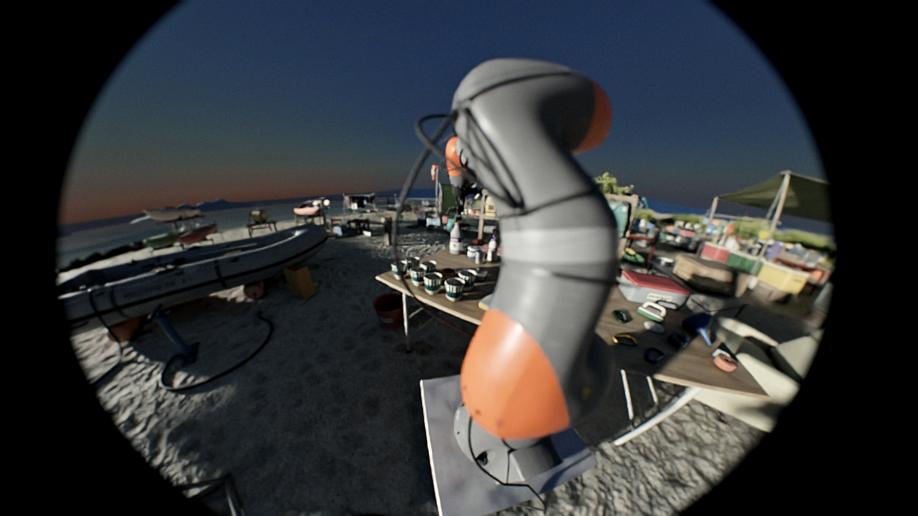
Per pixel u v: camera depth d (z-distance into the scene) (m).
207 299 1.295
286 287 1.844
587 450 0.203
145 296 0.577
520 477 0.137
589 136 0.150
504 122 0.126
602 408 0.591
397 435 0.555
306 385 0.743
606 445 0.399
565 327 0.124
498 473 0.178
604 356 0.149
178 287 0.807
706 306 1.189
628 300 0.628
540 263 0.145
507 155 0.138
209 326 0.954
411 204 12.996
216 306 1.229
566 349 0.119
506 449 0.186
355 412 0.646
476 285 0.844
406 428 0.595
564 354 0.119
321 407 0.633
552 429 0.111
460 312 0.632
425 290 0.790
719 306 1.117
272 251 1.579
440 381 0.448
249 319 1.182
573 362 0.117
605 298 0.125
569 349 0.119
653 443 0.322
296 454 0.369
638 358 0.332
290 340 1.068
